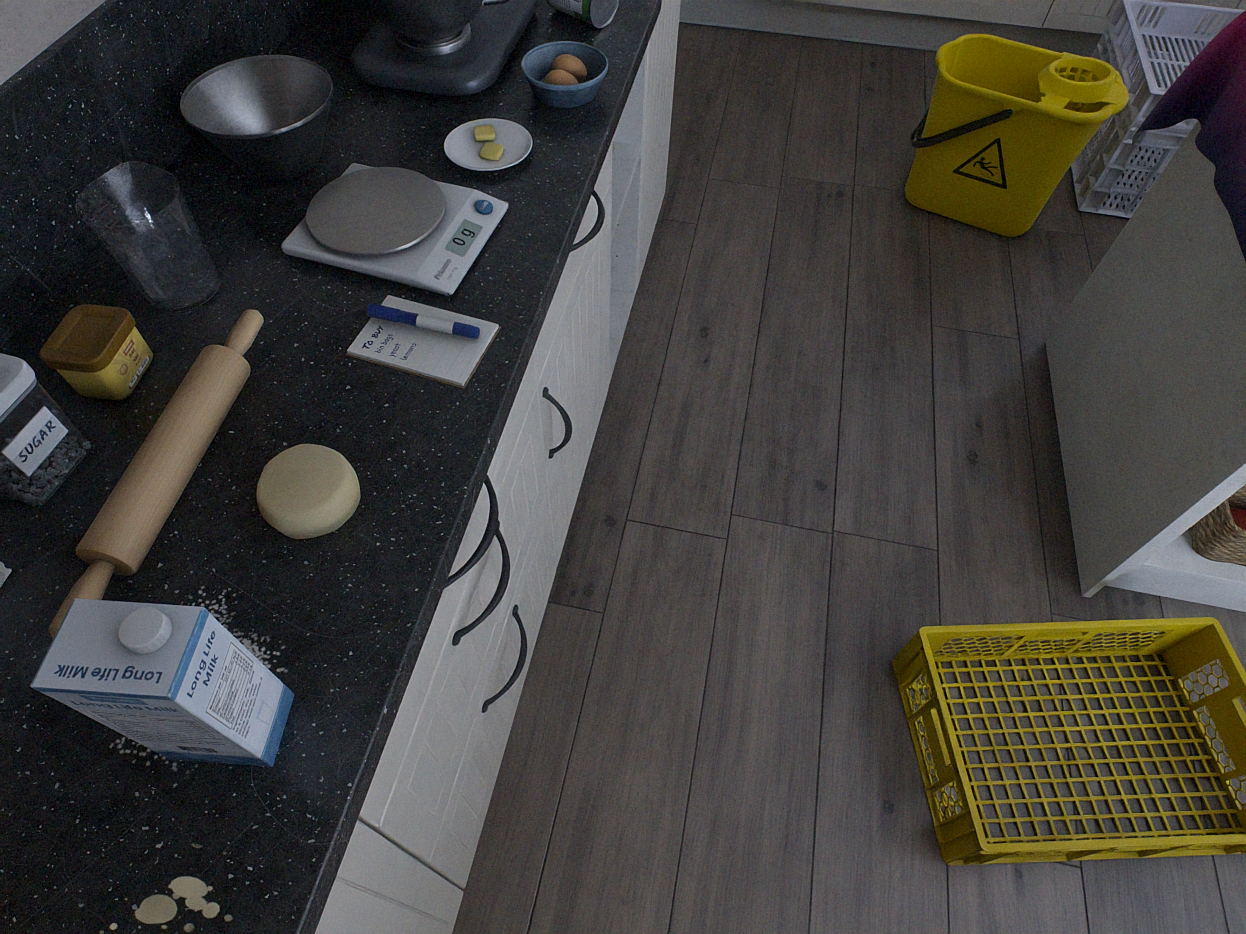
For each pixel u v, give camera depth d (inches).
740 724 61.15
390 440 32.51
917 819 57.24
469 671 39.75
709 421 78.54
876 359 83.54
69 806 24.27
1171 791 58.46
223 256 39.08
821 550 70.11
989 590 67.93
